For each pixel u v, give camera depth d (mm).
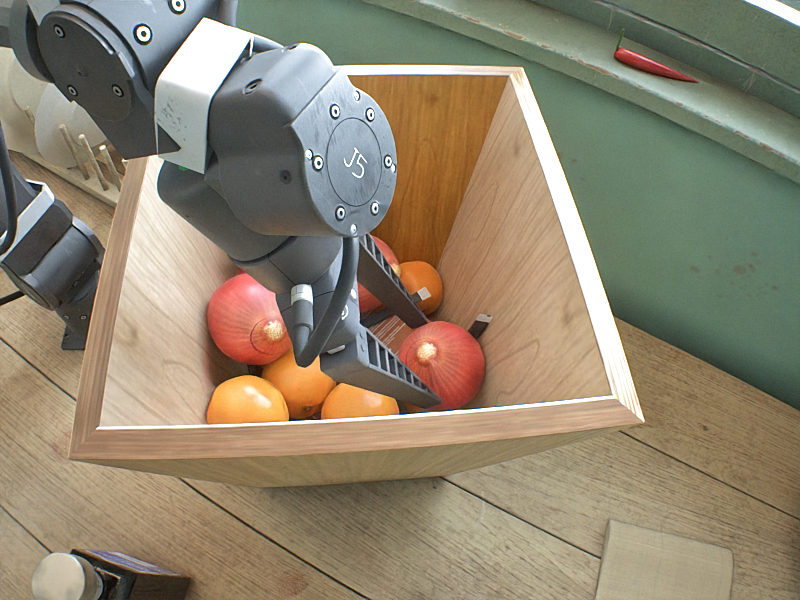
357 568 494
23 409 548
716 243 541
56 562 319
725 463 566
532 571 500
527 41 474
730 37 438
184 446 252
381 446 260
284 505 522
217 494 522
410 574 494
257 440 257
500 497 539
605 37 487
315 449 257
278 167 197
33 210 457
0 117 623
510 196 411
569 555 509
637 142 507
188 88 191
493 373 426
